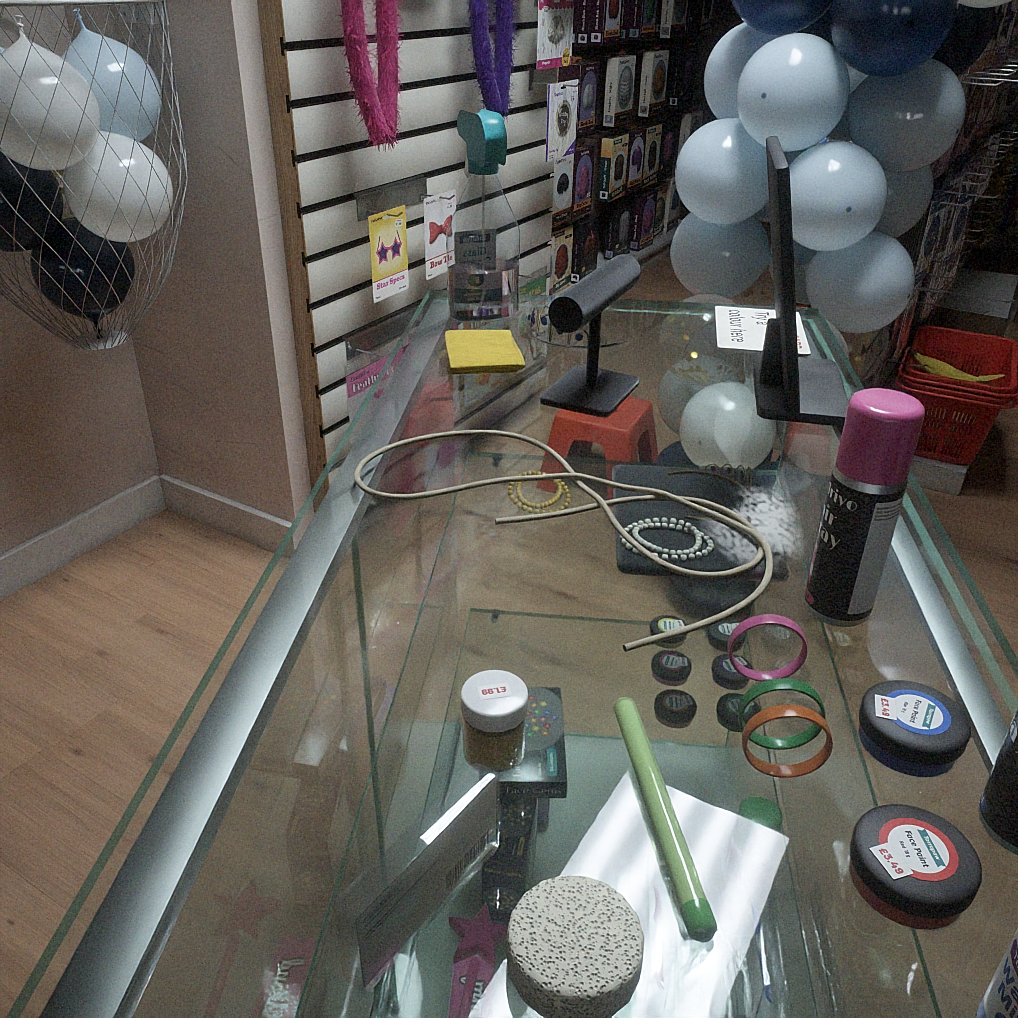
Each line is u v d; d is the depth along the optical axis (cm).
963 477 252.8
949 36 160.8
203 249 193.9
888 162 163.9
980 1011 36.9
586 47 368.2
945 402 247.0
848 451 55.6
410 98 202.0
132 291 212.7
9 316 192.5
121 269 174.8
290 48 170.1
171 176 189.2
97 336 185.0
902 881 41.3
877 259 168.5
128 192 161.0
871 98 159.8
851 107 165.6
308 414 209.1
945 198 225.7
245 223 184.1
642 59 415.4
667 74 443.7
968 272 368.2
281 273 191.8
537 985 37.1
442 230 216.3
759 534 68.9
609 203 407.5
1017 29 275.5
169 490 238.6
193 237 193.9
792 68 153.9
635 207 424.0
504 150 100.6
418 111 205.7
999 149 326.1
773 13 157.5
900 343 239.8
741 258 187.3
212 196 185.6
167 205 168.6
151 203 164.5
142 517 237.3
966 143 254.4
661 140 418.8
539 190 262.7
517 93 238.6
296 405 207.5
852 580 58.8
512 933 38.9
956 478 253.9
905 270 169.9
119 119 165.2
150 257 204.0
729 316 113.7
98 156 159.4
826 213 159.6
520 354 98.7
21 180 155.9
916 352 252.6
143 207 163.7
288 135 176.2
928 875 41.5
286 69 169.6
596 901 40.2
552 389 92.0
